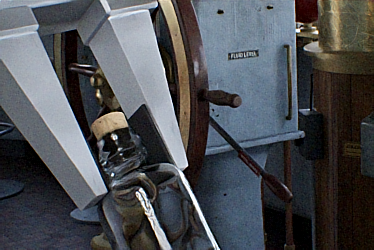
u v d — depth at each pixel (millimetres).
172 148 393
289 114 2582
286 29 2561
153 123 396
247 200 2660
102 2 405
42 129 372
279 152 4322
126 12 409
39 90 373
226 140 2269
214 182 2593
